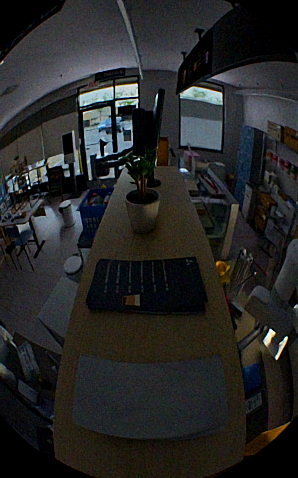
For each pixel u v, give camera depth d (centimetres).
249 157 286.3
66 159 384.9
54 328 79.8
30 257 255.3
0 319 142.6
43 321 81.7
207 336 21.9
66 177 438.8
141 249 37.2
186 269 31.6
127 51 179.2
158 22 79.3
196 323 23.8
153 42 136.4
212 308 25.5
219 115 351.4
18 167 398.5
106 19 66.8
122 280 30.1
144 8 50.5
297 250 28.1
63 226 328.9
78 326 23.3
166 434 8.0
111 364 14.3
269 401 68.3
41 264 243.8
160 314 25.6
